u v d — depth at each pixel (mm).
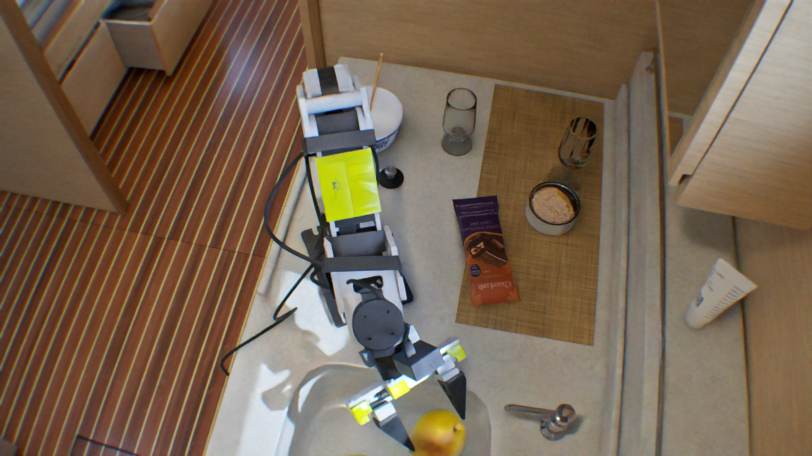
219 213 2112
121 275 1985
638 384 814
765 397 742
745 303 848
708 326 836
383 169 1122
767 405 732
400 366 729
